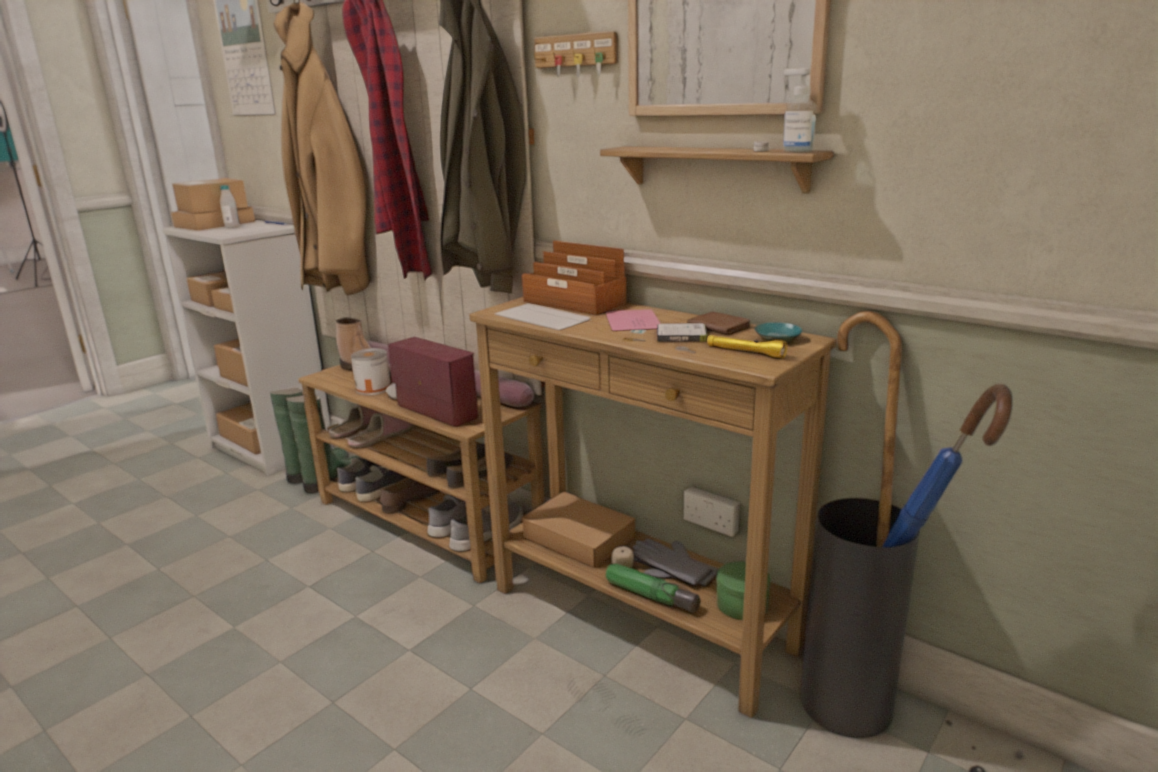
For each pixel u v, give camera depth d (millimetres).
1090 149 1279
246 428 2971
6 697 1852
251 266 2699
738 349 1565
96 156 3527
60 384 3964
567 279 1931
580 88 1885
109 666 1946
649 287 1929
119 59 3460
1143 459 1362
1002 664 1636
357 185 2412
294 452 2812
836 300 1616
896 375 1565
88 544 2494
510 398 2209
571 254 2003
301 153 2368
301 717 1764
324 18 2364
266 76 2695
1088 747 1554
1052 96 1291
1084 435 1410
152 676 1906
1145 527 1391
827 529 1686
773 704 1760
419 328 2518
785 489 1851
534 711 1761
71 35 3359
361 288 2570
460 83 1893
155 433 3330
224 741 1704
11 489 2875
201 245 2967
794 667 1870
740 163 1679
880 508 1627
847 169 1539
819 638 1635
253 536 2511
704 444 1964
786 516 1871
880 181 1506
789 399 1538
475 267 2136
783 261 1683
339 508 2667
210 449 3156
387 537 2481
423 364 2125
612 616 2072
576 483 2309
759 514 1544
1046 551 1512
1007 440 1497
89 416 3536
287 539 2488
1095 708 1536
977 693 1672
